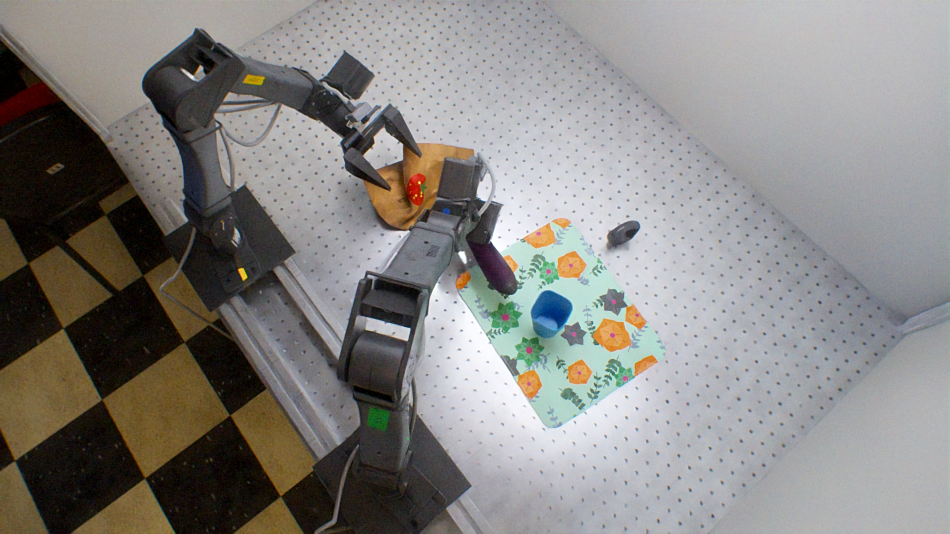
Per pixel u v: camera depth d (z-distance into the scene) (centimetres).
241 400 194.9
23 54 108.7
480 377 110.4
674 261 118.1
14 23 105.3
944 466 61.2
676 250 118.7
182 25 126.9
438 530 100.9
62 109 132.4
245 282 112.6
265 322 115.5
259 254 115.8
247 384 196.8
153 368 199.6
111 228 219.7
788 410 106.6
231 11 132.2
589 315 113.8
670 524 100.3
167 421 193.0
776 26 95.9
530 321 113.7
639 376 109.6
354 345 70.7
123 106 132.3
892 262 105.6
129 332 204.5
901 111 87.5
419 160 119.1
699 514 100.7
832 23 87.9
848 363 109.4
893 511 61.2
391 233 121.8
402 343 69.4
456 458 105.2
